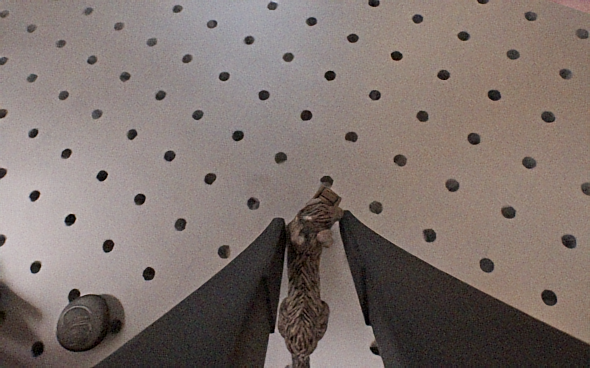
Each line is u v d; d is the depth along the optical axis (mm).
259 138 150
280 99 155
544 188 132
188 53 167
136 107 161
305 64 159
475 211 132
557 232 127
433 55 154
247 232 138
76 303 132
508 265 125
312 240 99
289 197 141
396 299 53
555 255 125
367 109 149
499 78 148
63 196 151
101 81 168
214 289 65
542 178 133
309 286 97
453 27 157
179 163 150
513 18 156
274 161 146
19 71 174
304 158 145
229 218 141
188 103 159
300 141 148
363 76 154
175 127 156
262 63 162
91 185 151
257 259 80
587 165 133
